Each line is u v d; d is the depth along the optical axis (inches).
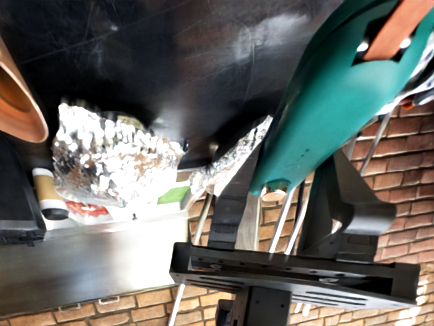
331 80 2.61
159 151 10.66
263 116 12.72
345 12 2.37
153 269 36.68
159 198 28.11
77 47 7.52
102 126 8.86
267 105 12.56
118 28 7.14
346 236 3.78
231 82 10.33
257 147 4.69
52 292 35.02
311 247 4.81
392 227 43.74
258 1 7.06
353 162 38.02
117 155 9.77
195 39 7.95
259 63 9.51
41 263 32.92
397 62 2.37
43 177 15.19
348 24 2.36
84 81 8.91
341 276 4.05
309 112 3.04
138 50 8.00
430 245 47.22
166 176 13.22
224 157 13.59
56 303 35.89
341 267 3.81
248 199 34.53
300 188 34.50
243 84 10.60
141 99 10.43
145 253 35.31
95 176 10.81
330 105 2.87
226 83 10.34
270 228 39.11
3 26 6.55
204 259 4.64
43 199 15.43
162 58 8.48
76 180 11.43
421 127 37.93
